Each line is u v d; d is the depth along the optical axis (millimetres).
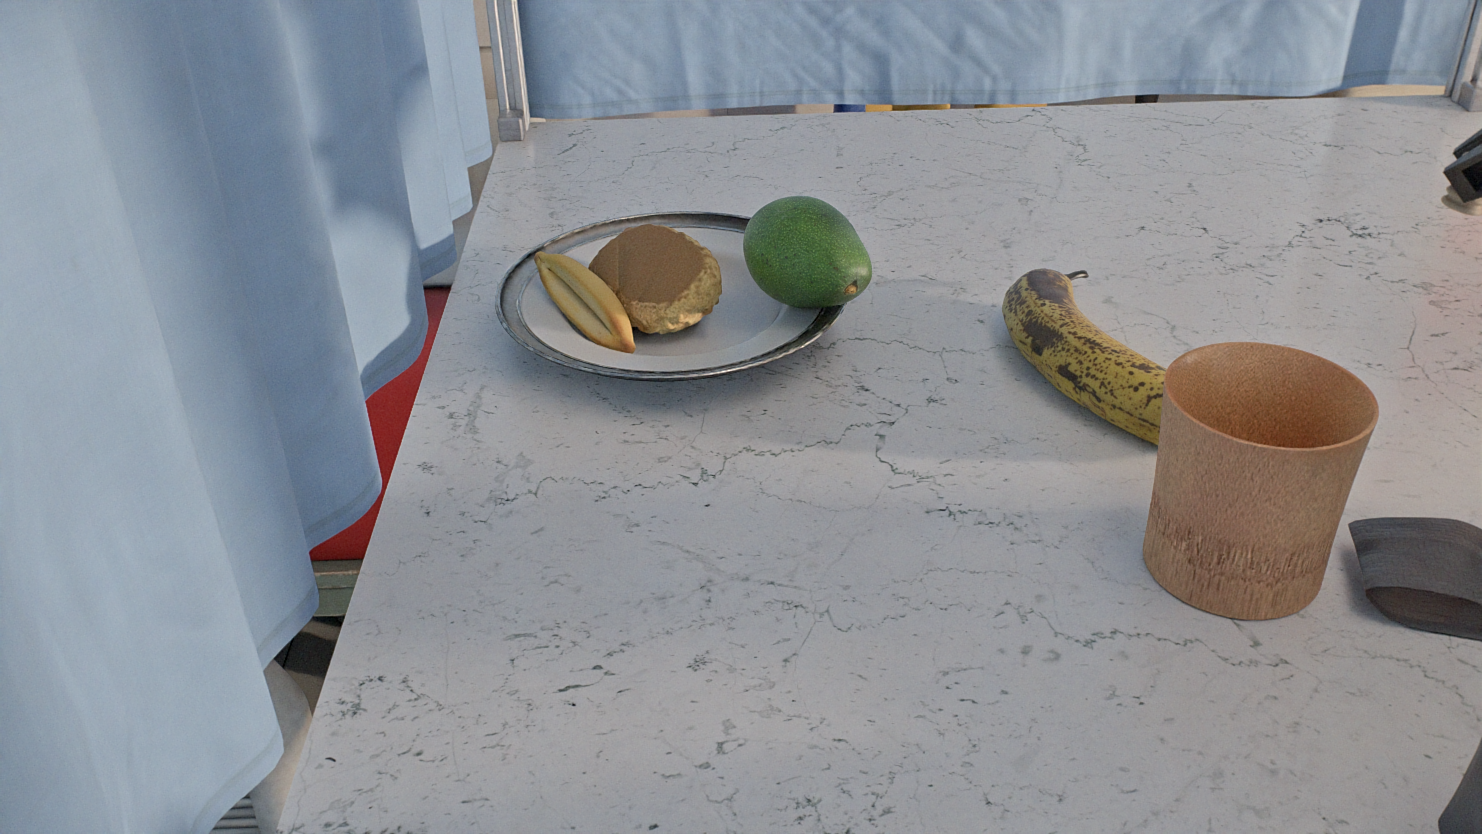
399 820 470
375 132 664
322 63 619
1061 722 502
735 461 649
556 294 733
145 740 421
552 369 724
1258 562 529
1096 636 541
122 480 400
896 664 530
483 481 639
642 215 820
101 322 380
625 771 487
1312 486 507
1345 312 759
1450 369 705
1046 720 503
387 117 684
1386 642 535
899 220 872
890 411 683
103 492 394
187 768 451
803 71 1040
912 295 786
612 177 940
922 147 975
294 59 599
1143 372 645
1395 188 898
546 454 657
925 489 626
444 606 564
